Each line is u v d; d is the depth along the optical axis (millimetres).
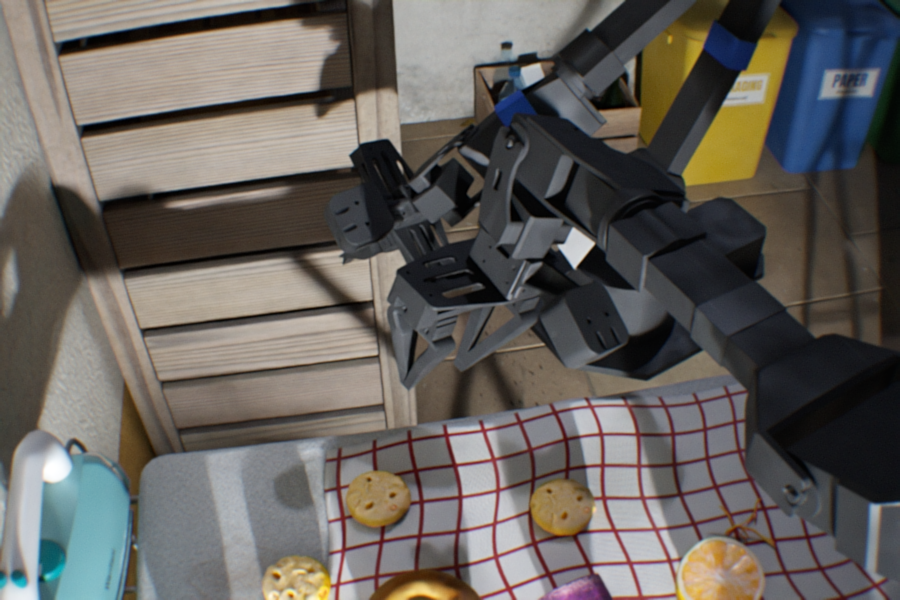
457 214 793
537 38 2707
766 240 2370
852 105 2431
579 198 543
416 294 596
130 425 1428
